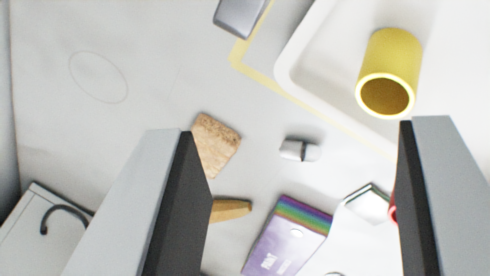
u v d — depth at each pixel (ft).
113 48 1.195
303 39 0.860
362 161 1.156
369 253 1.461
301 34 0.853
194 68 1.141
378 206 1.232
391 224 1.302
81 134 1.594
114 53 1.209
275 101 1.120
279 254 1.524
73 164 1.792
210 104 1.220
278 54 1.006
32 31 1.264
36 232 1.934
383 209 1.233
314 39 0.902
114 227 0.228
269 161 1.306
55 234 1.956
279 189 1.388
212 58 1.092
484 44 0.762
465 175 0.206
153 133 0.276
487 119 0.881
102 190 1.863
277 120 1.168
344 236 1.443
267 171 1.345
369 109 0.824
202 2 0.974
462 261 0.175
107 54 1.222
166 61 1.159
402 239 0.249
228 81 1.130
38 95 1.512
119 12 1.087
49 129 1.658
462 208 0.194
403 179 0.241
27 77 1.455
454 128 0.230
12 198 2.415
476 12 0.723
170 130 0.275
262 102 1.140
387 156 1.107
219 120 1.256
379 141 0.980
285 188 1.373
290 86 0.966
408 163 0.224
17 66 1.429
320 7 0.791
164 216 0.232
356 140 1.110
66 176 1.901
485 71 0.802
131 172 0.255
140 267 0.211
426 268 0.182
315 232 1.345
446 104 0.902
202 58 1.104
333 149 1.166
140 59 1.189
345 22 0.860
